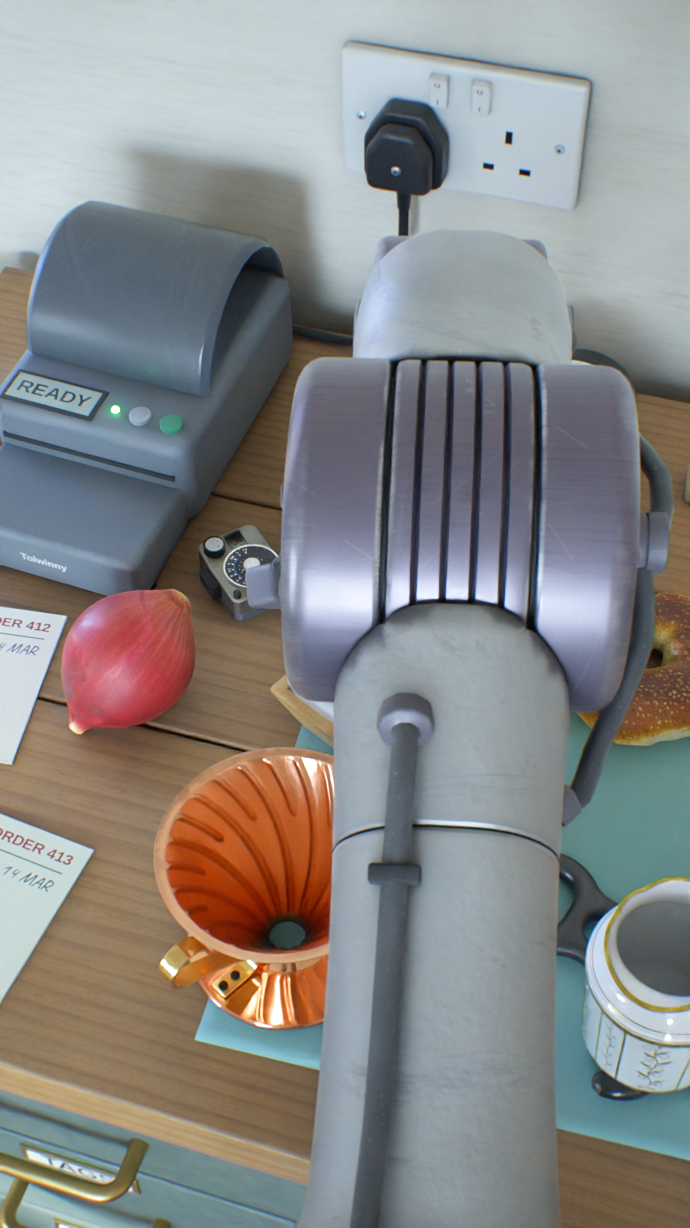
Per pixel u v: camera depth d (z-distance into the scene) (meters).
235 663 0.945
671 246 1.011
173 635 0.879
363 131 1.003
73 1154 0.934
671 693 0.888
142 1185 0.936
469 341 0.425
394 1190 0.353
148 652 0.870
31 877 0.858
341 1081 0.367
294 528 0.381
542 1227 0.358
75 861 0.864
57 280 0.977
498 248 0.461
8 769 0.903
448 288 0.445
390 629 0.382
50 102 1.075
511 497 0.378
